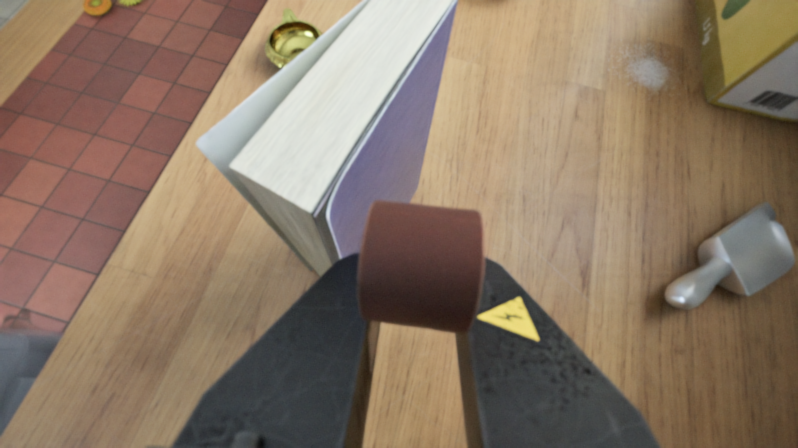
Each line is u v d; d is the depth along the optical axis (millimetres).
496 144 328
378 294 73
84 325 252
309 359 85
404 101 137
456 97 345
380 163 147
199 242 279
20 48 1440
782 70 309
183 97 1400
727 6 360
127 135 1324
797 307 286
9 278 1115
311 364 83
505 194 309
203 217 286
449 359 257
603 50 379
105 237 1180
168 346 250
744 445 247
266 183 106
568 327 270
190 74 1442
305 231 135
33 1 1536
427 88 164
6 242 1156
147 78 1424
